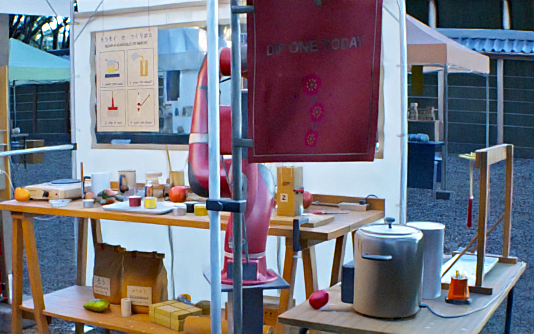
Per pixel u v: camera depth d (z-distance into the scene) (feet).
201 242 11.919
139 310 10.980
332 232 8.331
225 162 7.987
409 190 33.192
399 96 9.667
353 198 10.013
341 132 4.962
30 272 11.104
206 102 8.117
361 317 6.135
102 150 12.680
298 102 5.275
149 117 11.929
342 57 4.991
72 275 17.754
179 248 12.210
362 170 10.196
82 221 12.424
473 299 6.576
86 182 11.680
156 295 10.877
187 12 11.319
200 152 8.110
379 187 10.091
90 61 12.489
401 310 5.974
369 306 6.045
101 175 10.946
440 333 5.636
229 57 7.998
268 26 5.306
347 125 4.918
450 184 35.786
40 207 10.600
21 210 10.834
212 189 5.739
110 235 12.907
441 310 6.265
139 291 10.908
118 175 11.454
